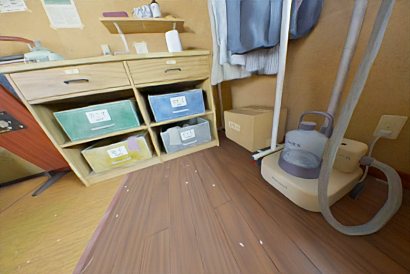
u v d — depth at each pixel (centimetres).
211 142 101.1
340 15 46.2
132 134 110.0
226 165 75.0
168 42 88.8
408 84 36.3
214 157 86.9
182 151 96.2
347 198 42.7
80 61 53.9
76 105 82.8
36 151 73.3
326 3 48.9
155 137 88.1
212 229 40.5
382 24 24.2
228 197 52.0
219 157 85.7
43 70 50.9
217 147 102.1
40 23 73.1
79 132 65.1
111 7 83.6
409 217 33.5
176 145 89.1
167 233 41.4
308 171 39.5
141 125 80.6
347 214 37.7
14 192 82.9
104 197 64.0
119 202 58.8
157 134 100.6
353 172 39.8
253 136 65.1
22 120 60.5
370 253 28.3
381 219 30.8
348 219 36.3
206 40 115.6
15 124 60.1
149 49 101.4
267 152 67.7
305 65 63.7
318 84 60.5
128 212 52.3
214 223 42.3
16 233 49.3
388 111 41.8
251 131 64.9
